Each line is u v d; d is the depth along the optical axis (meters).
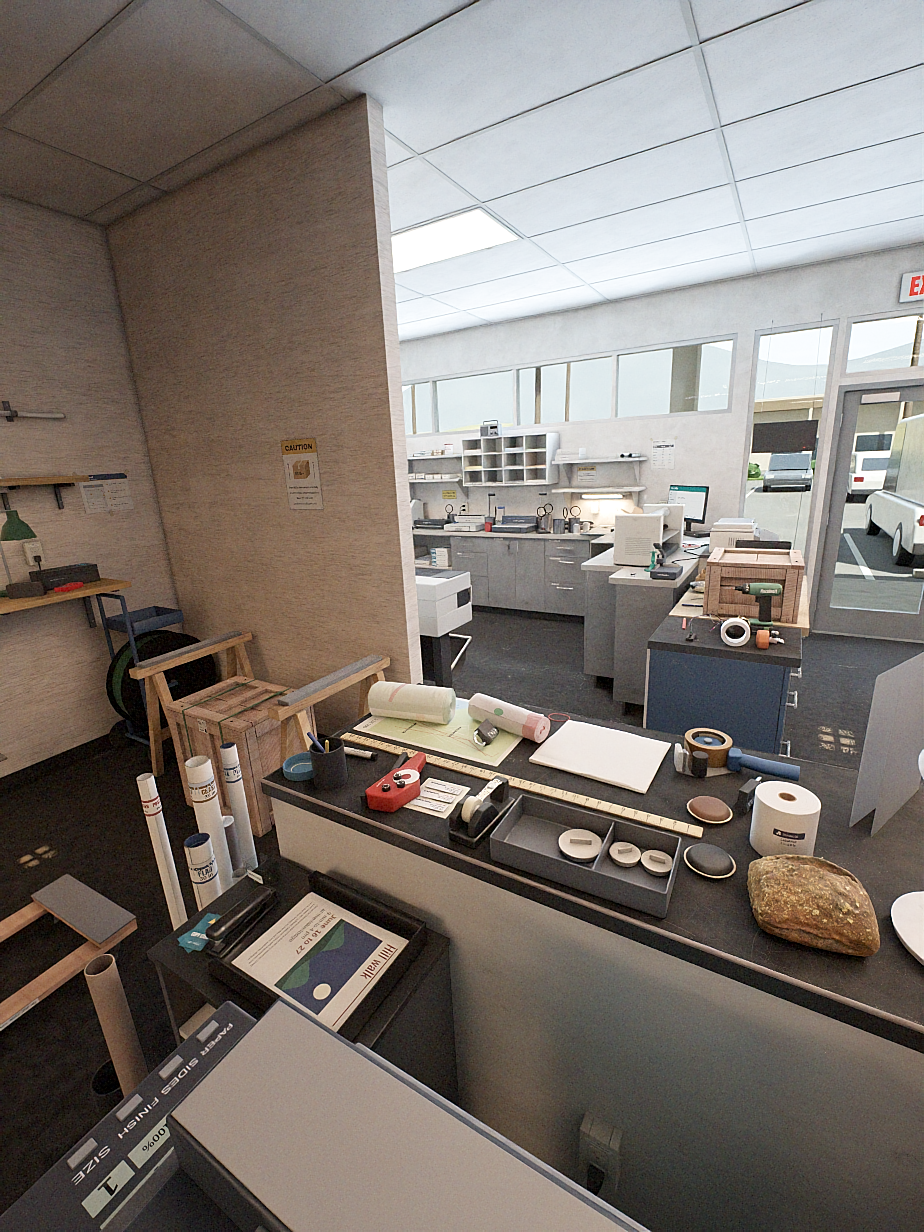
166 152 2.387
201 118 2.171
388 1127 0.421
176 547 3.508
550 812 1.084
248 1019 0.619
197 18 1.688
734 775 1.223
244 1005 0.966
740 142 2.519
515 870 0.970
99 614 3.256
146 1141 0.506
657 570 3.194
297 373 2.610
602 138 2.443
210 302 2.784
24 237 2.749
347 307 2.368
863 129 2.448
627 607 3.303
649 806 1.129
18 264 2.741
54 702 3.098
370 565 2.691
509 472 5.839
